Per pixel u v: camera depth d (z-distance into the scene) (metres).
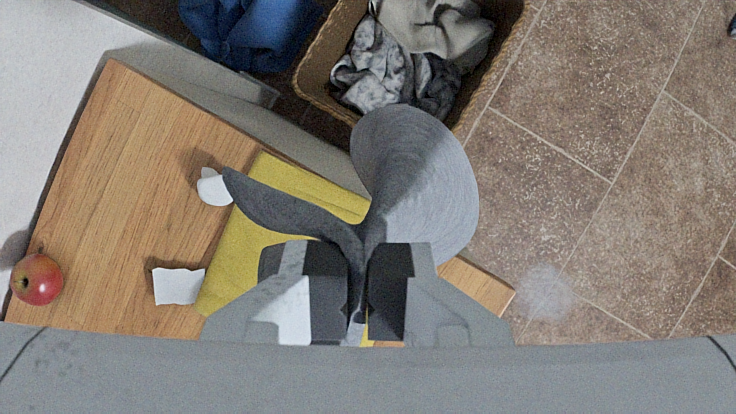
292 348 0.078
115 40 0.571
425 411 0.067
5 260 0.569
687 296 1.390
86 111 0.561
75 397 0.065
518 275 1.417
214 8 1.376
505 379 0.072
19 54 0.428
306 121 1.415
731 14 1.304
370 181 0.343
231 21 1.351
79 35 0.502
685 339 0.080
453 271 0.551
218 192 0.541
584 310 1.414
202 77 0.867
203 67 0.848
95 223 0.573
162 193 0.564
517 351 0.078
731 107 1.331
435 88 1.322
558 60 1.356
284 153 0.588
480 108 1.382
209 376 0.071
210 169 0.547
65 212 0.574
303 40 1.386
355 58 1.285
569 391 0.070
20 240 0.584
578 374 0.073
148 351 0.075
